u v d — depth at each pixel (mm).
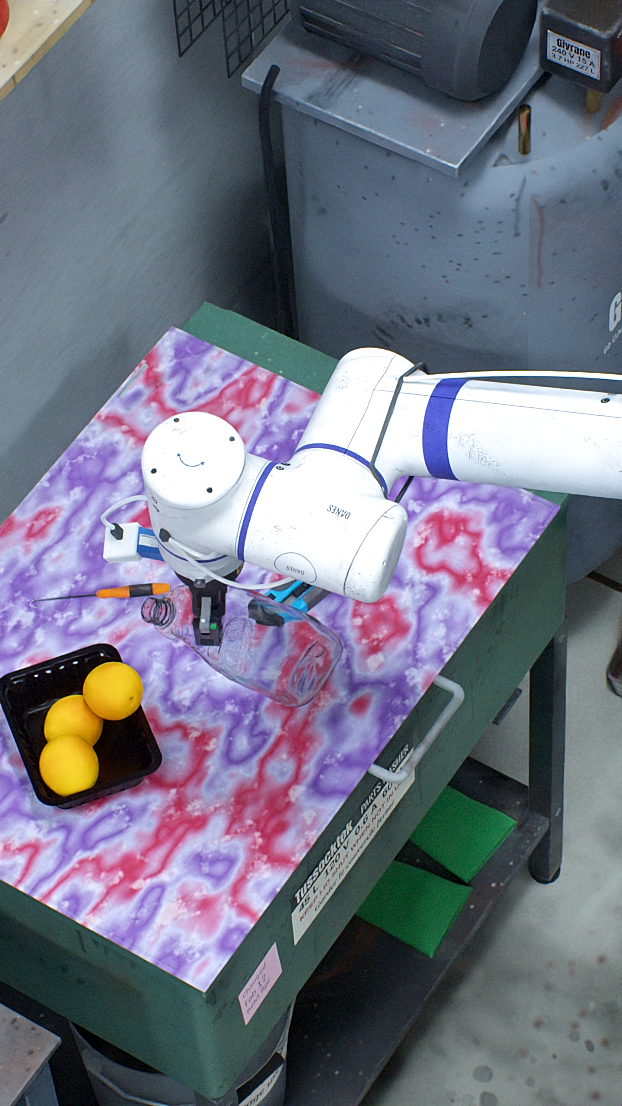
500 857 4386
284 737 3652
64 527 3848
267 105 3830
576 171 3899
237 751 3644
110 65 3935
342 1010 4259
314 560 3059
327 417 3129
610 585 4720
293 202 4153
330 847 3658
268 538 3064
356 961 4302
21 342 4035
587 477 3039
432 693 3744
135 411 3949
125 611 3769
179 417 3068
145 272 4251
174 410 3947
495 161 3882
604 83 3785
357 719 3661
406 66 3764
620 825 4607
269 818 3589
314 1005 4266
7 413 4082
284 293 4204
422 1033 4426
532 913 4529
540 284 4018
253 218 4469
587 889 4547
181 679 3707
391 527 3051
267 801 3602
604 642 4798
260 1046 3929
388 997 4267
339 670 3703
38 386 4124
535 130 3887
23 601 3786
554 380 4176
